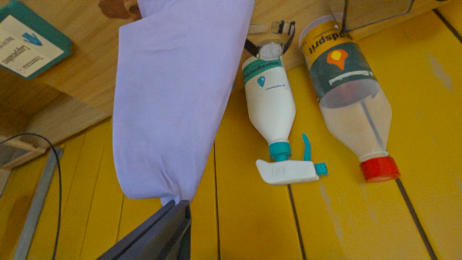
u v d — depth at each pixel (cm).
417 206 28.5
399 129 32.8
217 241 41.3
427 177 29.1
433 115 31.3
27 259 73.7
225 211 42.5
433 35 35.4
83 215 66.7
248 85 40.8
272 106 36.0
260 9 35.1
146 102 14.8
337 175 34.8
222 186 45.0
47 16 34.3
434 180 28.6
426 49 35.1
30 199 90.9
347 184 33.6
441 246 26.0
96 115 79.4
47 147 94.8
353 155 34.7
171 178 13.1
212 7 15.1
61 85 47.8
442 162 28.9
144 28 17.2
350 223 31.5
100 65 43.5
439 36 34.9
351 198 32.6
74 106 94.2
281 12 35.7
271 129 35.3
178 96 14.7
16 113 119.6
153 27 17.0
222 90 15.2
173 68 15.3
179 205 11.9
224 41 15.0
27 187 97.2
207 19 15.2
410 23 38.0
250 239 37.9
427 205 28.0
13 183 108.2
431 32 35.7
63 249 65.3
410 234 27.8
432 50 34.6
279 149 33.4
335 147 36.6
